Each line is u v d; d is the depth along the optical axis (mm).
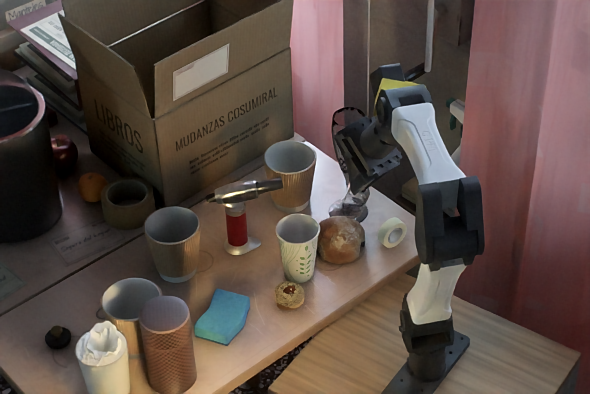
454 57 2405
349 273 2181
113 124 2319
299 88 2527
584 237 2022
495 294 2416
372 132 1990
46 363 2036
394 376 2034
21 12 2658
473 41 2053
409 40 2492
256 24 2218
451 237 1740
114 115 2296
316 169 2406
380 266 2193
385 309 2167
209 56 2175
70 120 2548
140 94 2145
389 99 1870
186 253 2119
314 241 2104
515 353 2079
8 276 2196
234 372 2011
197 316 2110
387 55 2574
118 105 2261
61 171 2397
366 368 2063
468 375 2045
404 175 2729
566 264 2072
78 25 2294
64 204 2346
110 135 2354
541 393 2011
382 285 2180
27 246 2257
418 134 1811
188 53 2129
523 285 2194
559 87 1890
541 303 2159
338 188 2361
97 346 1914
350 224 2194
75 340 2074
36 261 2225
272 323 2093
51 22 2565
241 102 2321
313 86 2491
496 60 2073
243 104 2328
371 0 2531
